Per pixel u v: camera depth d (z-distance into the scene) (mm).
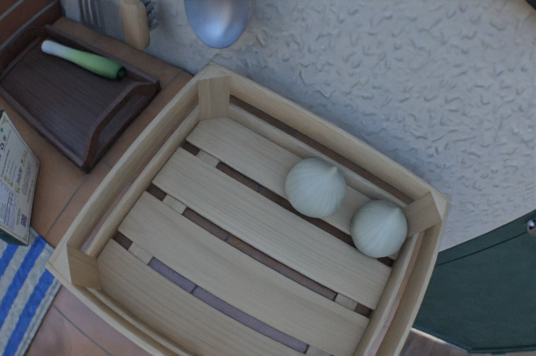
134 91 382
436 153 357
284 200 406
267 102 364
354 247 393
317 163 355
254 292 340
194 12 296
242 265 351
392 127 367
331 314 340
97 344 287
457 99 279
